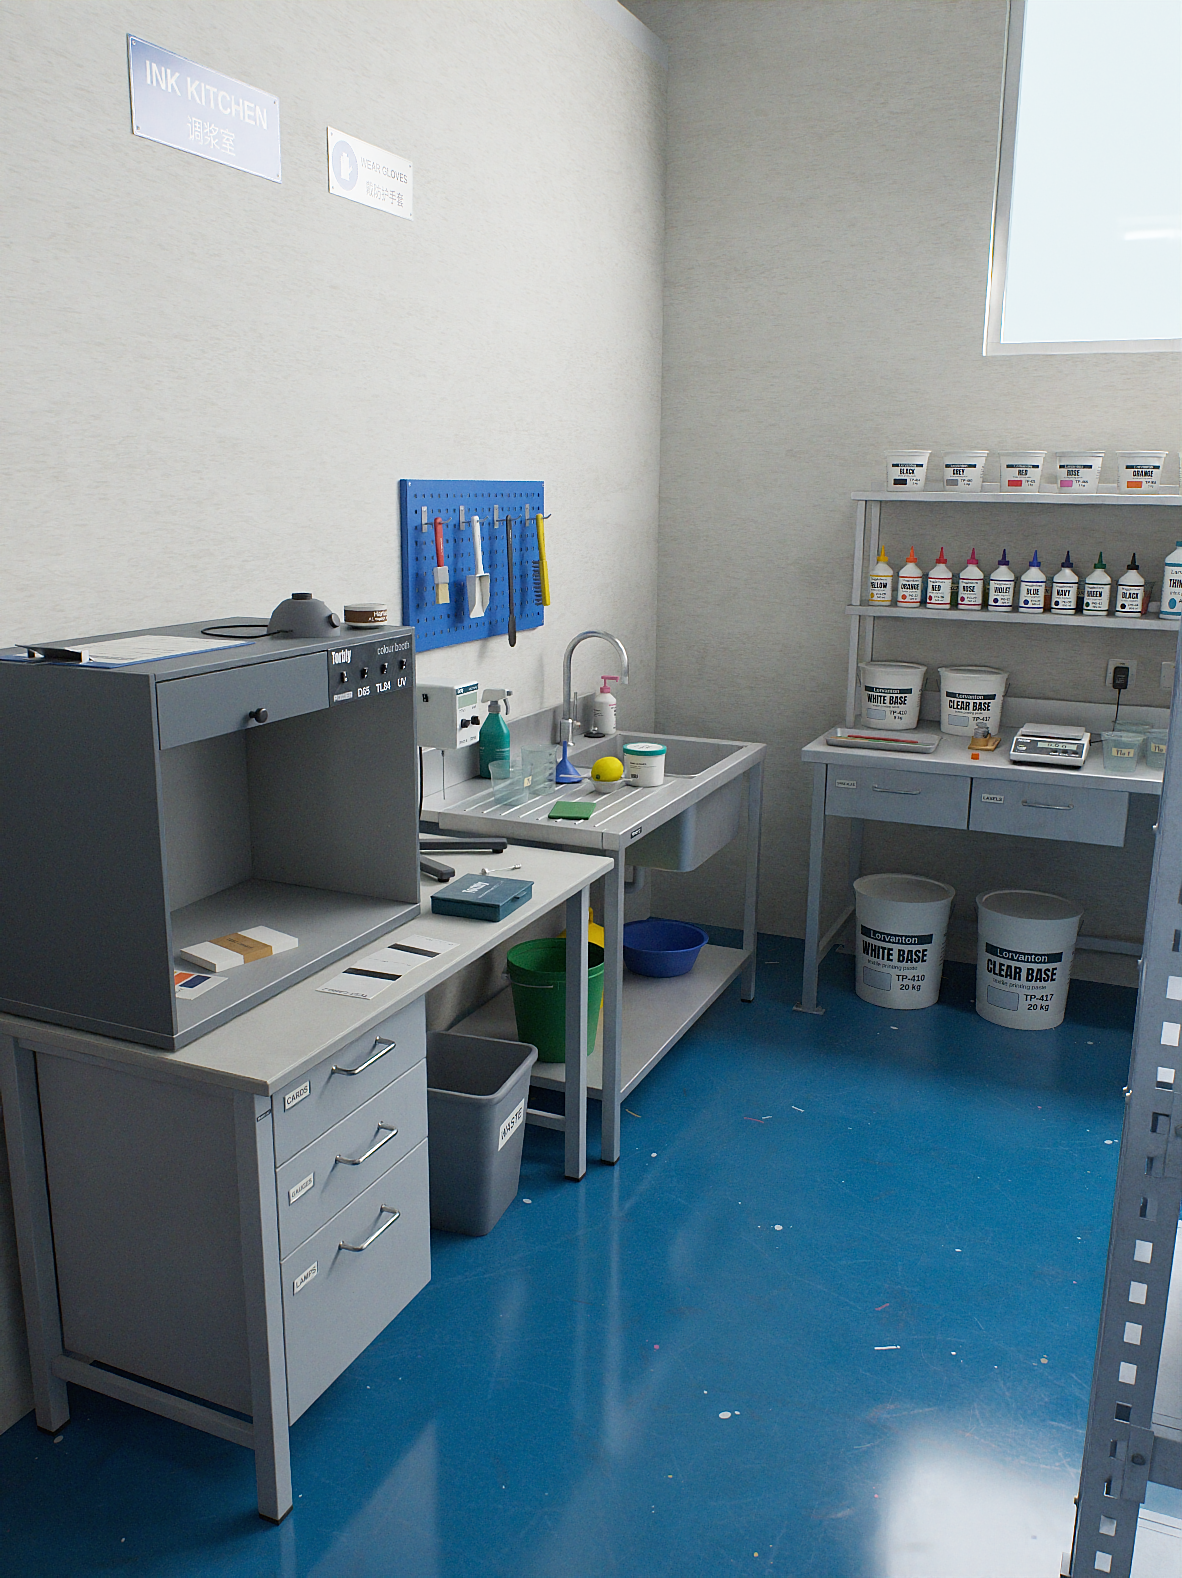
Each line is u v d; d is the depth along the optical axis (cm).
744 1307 266.7
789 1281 275.6
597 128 394.8
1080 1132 340.6
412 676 245.3
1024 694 435.4
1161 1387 150.8
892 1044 393.8
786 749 472.8
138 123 226.3
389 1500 214.7
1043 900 414.6
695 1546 205.9
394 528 314.9
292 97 263.7
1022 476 399.6
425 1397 239.3
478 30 326.4
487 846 301.1
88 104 216.2
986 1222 298.4
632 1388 242.3
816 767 399.4
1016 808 377.5
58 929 198.8
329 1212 213.6
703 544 469.6
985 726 407.6
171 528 244.9
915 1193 310.5
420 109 306.4
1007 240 415.3
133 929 192.4
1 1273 224.9
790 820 477.8
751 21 426.1
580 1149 312.5
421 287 314.8
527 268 363.1
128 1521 209.5
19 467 211.2
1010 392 417.8
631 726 470.7
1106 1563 186.7
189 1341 214.3
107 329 225.3
